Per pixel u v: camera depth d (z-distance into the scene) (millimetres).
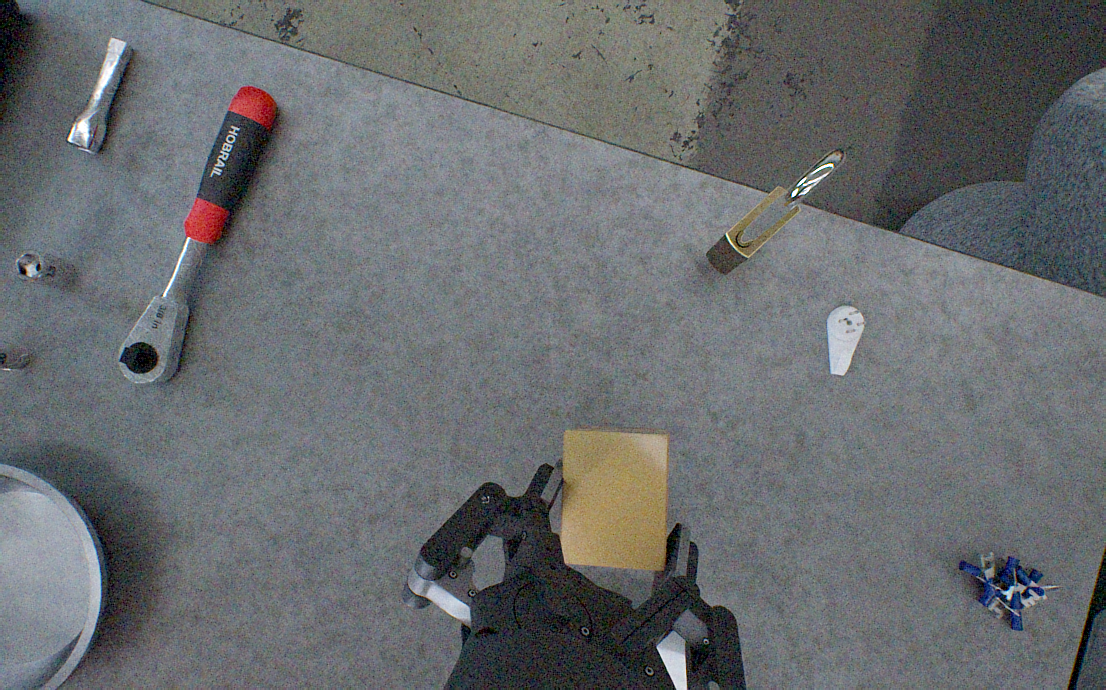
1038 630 413
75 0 436
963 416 421
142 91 433
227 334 424
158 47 434
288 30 1336
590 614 251
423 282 426
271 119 421
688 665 278
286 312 425
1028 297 425
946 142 1322
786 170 1319
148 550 417
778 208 303
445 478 419
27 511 414
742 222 373
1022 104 1326
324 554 416
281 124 431
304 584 415
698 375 422
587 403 421
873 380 422
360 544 417
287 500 418
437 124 431
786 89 1328
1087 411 421
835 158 286
